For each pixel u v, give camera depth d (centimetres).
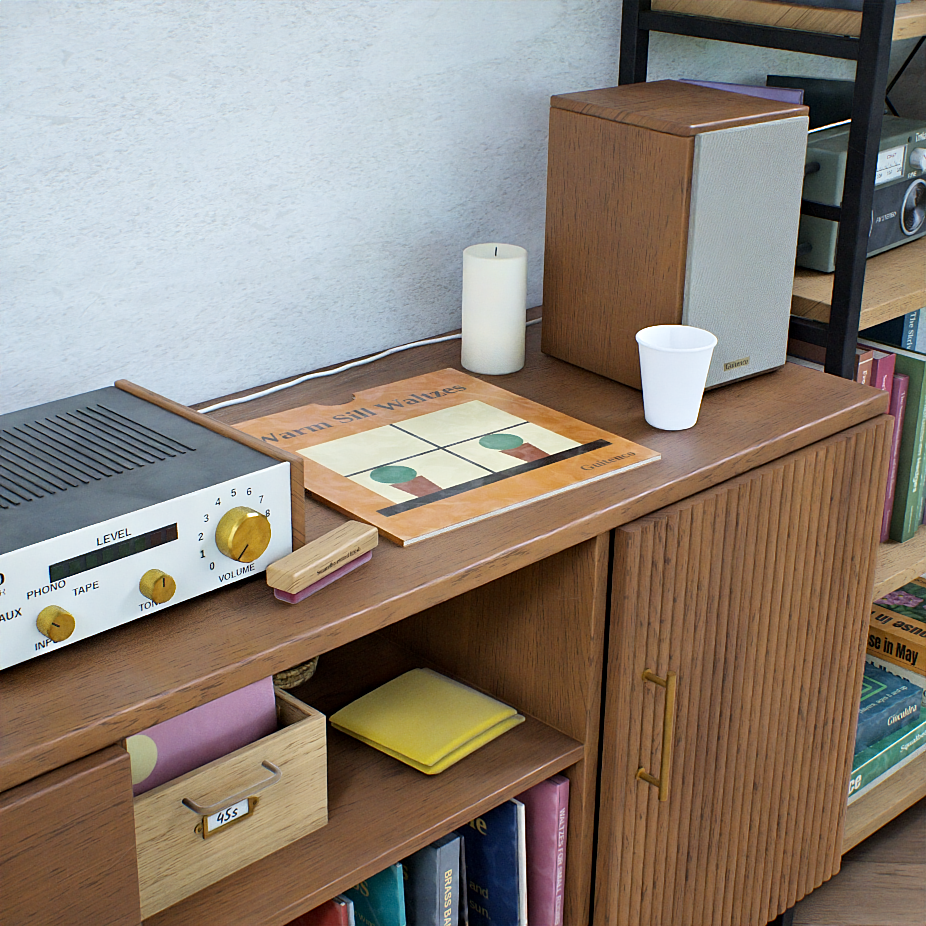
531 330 196.5
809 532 173.6
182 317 169.1
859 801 233.2
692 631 163.0
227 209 169.2
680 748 167.6
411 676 166.9
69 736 113.7
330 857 142.5
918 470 219.1
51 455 133.5
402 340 192.2
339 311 184.0
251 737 143.6
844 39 178.4
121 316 163.9
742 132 166.7
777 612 173.4
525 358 187.2
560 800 162.1
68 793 113.3
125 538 123.3
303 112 172.5
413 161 185.3
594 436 163.9
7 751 111.4
